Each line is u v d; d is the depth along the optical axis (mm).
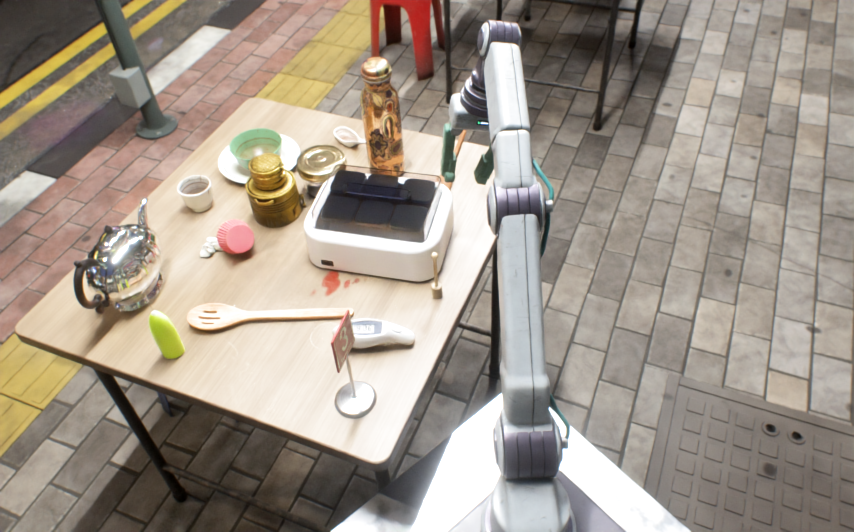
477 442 1300
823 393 1979
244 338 1268
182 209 1523
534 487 888
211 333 1281
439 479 1255
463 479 1253
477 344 2159
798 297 2214
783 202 2512
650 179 2643
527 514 878
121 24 2703
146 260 1290
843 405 1951
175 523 1828
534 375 848
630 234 2447
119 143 2992
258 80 3280
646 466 1859
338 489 1863
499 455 877
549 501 882
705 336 2133
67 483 1927
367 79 1385
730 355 2082
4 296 2418
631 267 2345
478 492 1235
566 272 2341
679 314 2196
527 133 852
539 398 851
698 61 3162
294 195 1447
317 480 1884
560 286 2300
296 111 1757
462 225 1439
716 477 1827
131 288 1276
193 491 1886
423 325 1263
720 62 3145
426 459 1283
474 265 1359
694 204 2531
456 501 1226
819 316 2159
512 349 847
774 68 3090
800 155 2678
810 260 2318
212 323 1288
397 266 1312
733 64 3130
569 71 3182
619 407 1982
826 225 2422
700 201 2540
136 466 1949
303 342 1254
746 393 1991
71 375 2176
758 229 2426
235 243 1376
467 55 3329
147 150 2947
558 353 2119
